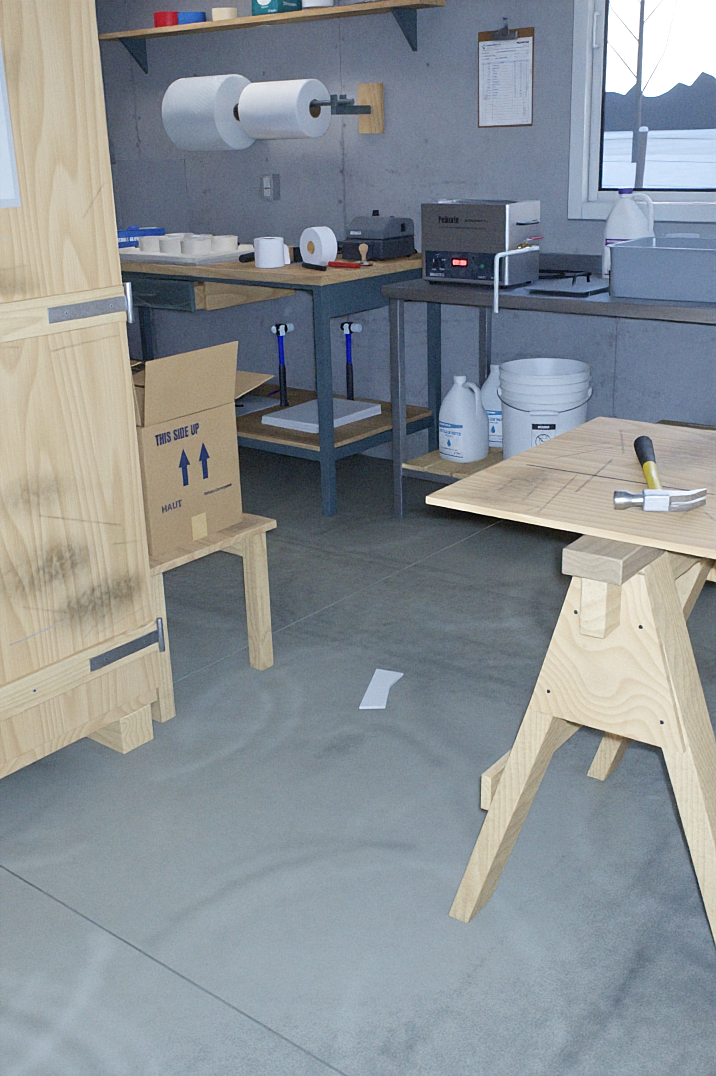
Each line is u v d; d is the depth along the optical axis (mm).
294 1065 1719
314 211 4744
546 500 1756
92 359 2298
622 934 1974
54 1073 1719
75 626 2395
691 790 1667
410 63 4261
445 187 4316
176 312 5439
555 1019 1791
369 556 3764
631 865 2157
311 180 4708
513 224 3615
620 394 4100
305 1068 1713
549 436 3717
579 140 3912
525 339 4282
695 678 1693
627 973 1883
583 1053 1724
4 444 2176
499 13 3983
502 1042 1750
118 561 2452
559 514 1691
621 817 2307
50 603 2333
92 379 2307
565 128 3948
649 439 1965
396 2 4044
